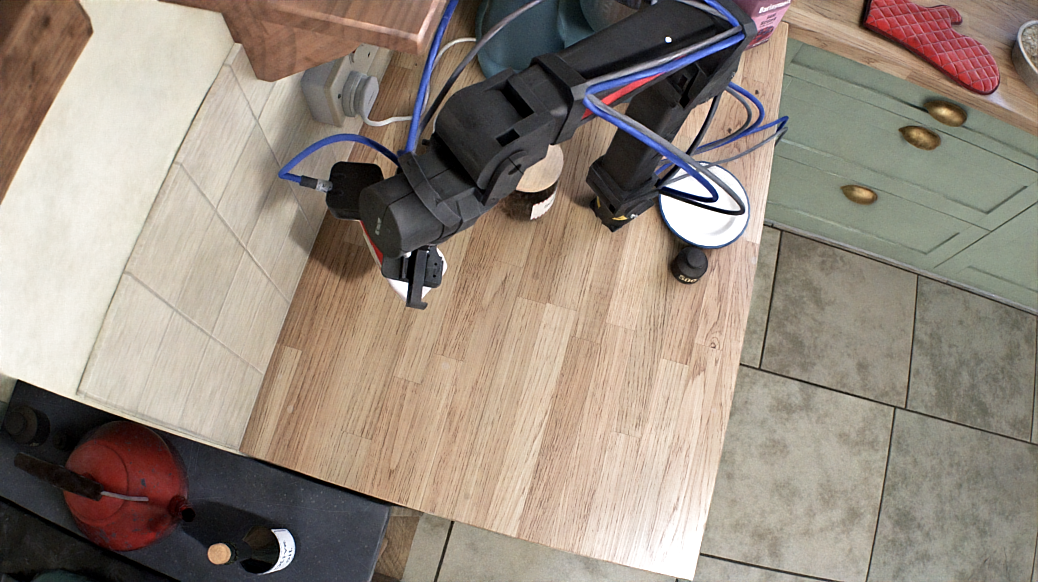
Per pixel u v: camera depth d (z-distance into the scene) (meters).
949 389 1.940
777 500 1.808
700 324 0.985
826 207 1.789
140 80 0.481
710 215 1.032
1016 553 1.791
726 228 1.022
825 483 1.830
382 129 1.044
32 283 0.417
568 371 0.951
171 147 0.556
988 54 1.168
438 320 0.959
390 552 1.626
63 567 0.852
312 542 0.901
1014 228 1.573
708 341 0.978
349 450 0.896
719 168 1.048
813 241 2.054
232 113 0.628
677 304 0.992
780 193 1.795
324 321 0.947
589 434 0.926
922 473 1.854
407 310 0.960
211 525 0.895
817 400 1.902
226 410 0.809
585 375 0.951
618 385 0.950
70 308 0.469
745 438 1.855
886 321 1.992
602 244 1.011
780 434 1.865
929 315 2.010
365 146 1.033
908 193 1.599
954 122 1.279
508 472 0.903
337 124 0.832
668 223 1.012
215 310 0.712
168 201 0.559
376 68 1.025
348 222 0.994
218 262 0.690
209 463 0.922
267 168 0.748
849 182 1.639
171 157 0.561
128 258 0.536
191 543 0.885
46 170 0.403
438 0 0.453
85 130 0.433
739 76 1.124
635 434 0.931
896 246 1.844
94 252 0.484
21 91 0.335
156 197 0.555
